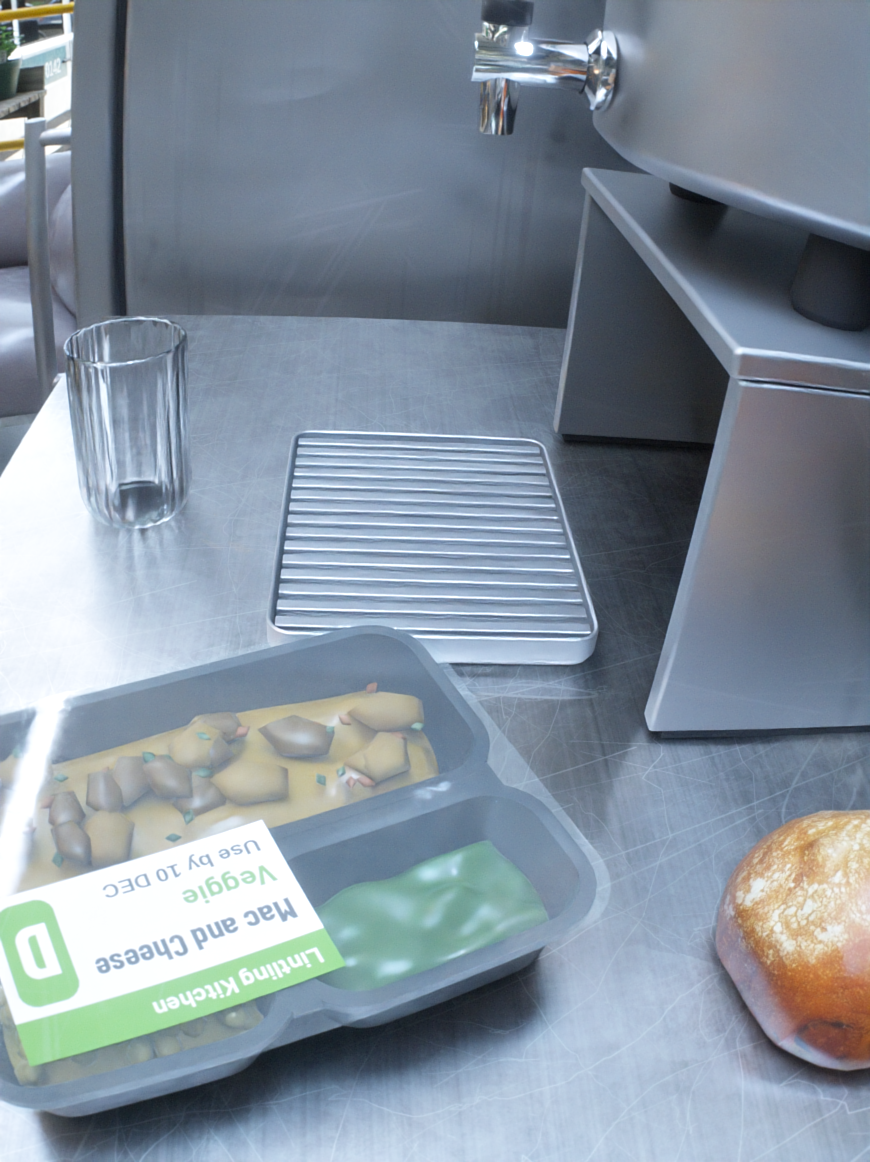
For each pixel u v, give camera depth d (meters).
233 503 0.545
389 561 0.481
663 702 0.406
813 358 0.318
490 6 0.356
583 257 0.563
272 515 0.538
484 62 0.368
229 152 0.770
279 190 0.794
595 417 0.627
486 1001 0.308
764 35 0.292
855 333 0.345
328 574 0.469
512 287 0.861
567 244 0.839
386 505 0.523
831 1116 0.269
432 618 0.472
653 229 0.432
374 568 0.479
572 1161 0.259
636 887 0.352
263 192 0.794
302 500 0.524
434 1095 0.277
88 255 0.812
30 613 0.452
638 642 0.472
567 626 0.451
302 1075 0.279
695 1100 0.277
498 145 0.783
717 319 0.337
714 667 0.396
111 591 0.471
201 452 0.589
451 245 0.835
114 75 0.720
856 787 0.399
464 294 0.863
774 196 0.321
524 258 0.846
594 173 0.526
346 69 0.734
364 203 0.807
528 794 0.333
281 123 0.759
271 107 0.749
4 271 2.050
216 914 0.280
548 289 0.864
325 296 0.856
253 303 0.855
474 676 0.444
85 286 0.829
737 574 0.369
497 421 0.650
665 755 0.411
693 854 0.367
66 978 0.253
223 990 0.259
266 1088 0.273
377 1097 0.275
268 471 0.576
